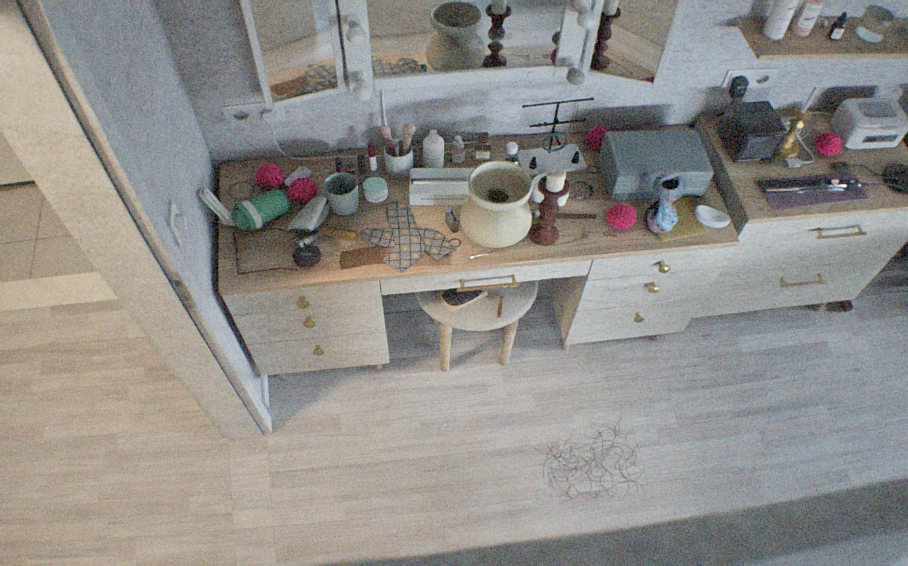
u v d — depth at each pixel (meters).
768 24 1.877
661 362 2.729
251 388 2.327
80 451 2.537
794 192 2.122
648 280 2.249
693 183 2.117
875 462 2.520
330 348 2.399
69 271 2.919
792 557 0.498
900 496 0.503
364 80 1.941
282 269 2.048
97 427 2.585
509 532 2.414
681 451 2.554
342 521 2.430
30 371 2.692
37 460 2.515
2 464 2.503
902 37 1.931
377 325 2.297
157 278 1.631
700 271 2.238
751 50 2.069
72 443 2.551
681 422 2.609
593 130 2.236
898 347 2.757
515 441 2.576
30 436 2.560
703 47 2.044
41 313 2.820
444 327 2.390
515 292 2.350
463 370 2.712
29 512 2.417
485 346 2.762
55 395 2.644
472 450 2.559
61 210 1.387
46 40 1.041
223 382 2.151
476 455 2.550
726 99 2.250
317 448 2.559
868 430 2.584
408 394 2.664
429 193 2.118
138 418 2.605
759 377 2.697
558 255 2.074
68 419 2.598
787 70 2.155
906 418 2.605
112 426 2.588
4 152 2.923
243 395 2.275
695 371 2.710
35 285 2.885
